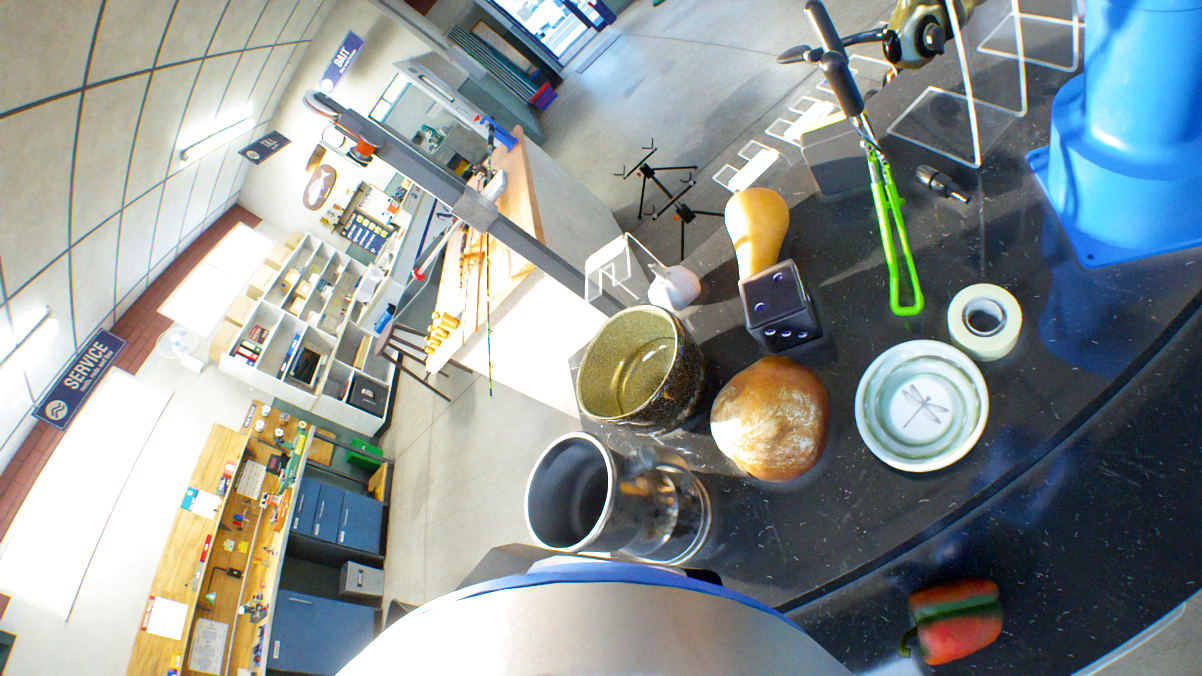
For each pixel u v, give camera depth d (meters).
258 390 3.476
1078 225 0.172
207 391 2.997
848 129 0.304
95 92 1.106
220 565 2.237
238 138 3.369
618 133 3.400
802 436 0.260
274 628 1.895
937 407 0.221
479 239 1.408
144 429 2.349
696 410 0.365
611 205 2.840
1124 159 0.117
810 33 2.075
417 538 2.680
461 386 3.255
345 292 5.317
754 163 0.510
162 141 2.003
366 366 4.852
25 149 0.830
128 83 1.316
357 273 5.636
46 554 1.252
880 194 0.228
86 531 1.570
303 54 3.551
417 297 2.101
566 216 1.665
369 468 3.910
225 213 4.250
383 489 3.351
